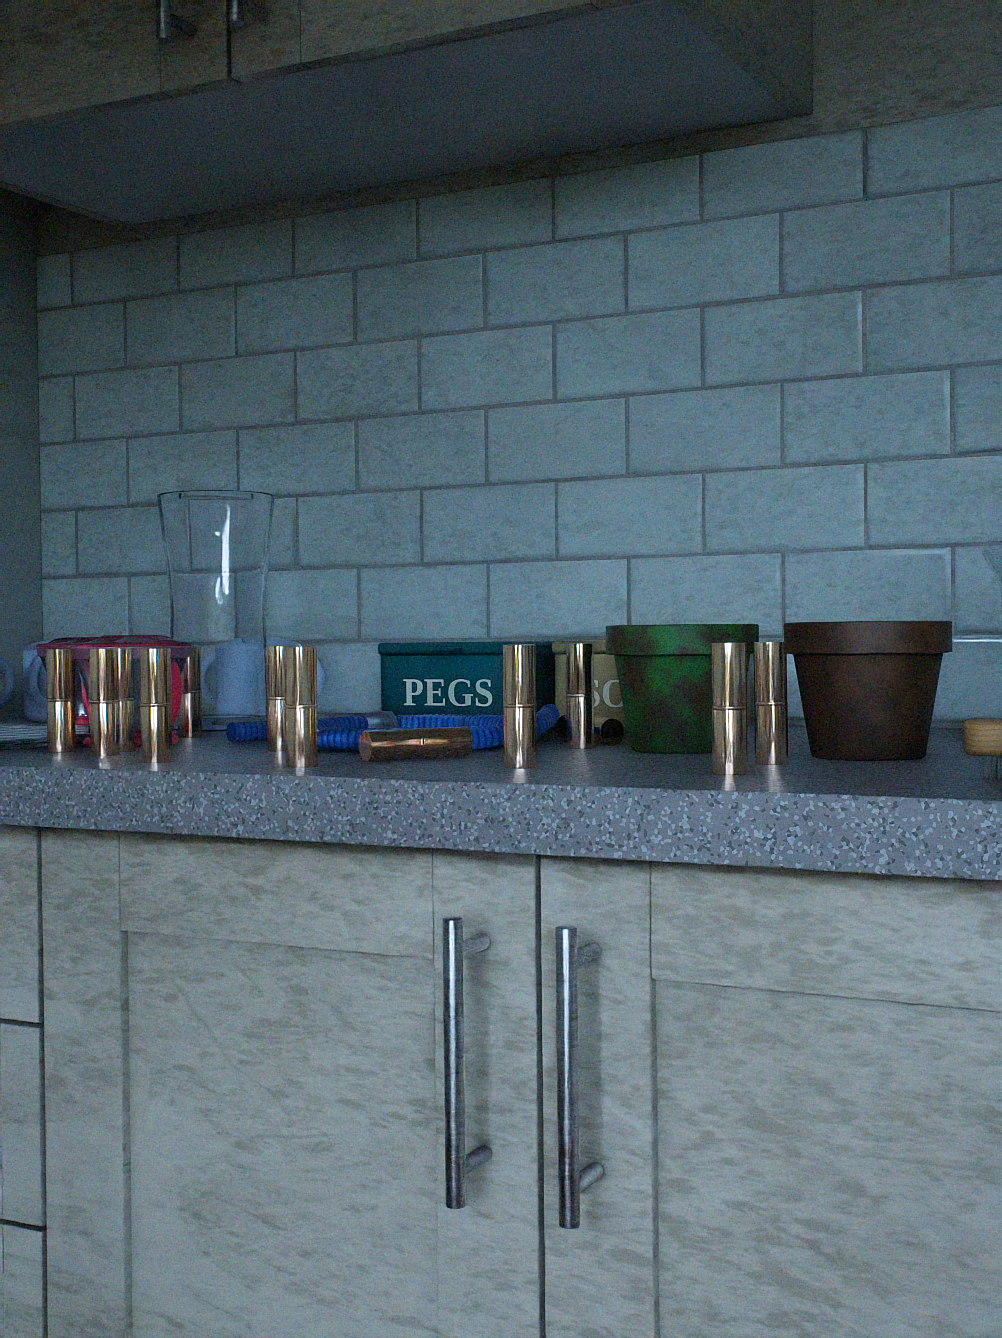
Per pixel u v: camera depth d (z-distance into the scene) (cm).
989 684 140.1
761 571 149.2
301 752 105.6
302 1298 105.9
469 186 163.2
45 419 188.3
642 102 143.0
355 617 169.6
